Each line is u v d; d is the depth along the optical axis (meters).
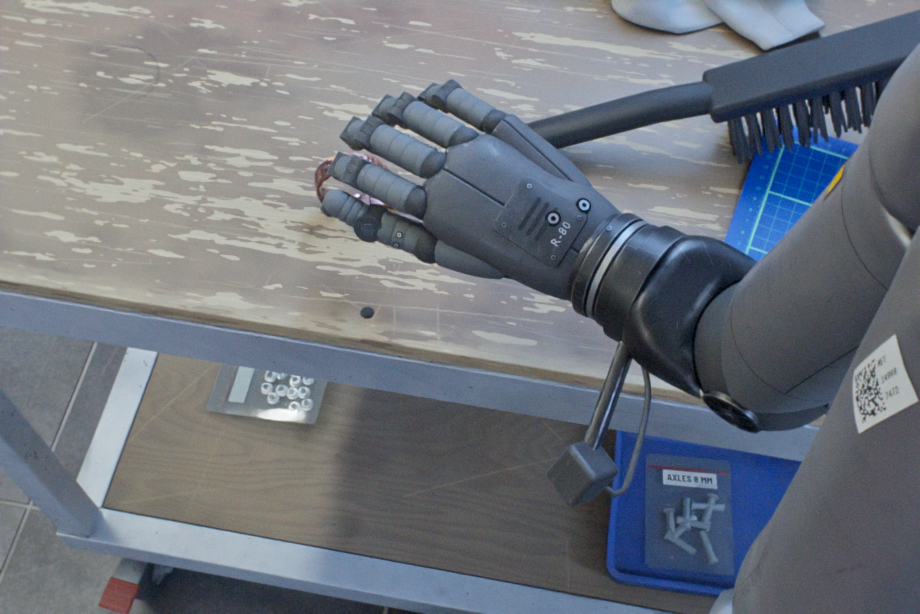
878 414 0.266
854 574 0.287
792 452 0.702
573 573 1.213
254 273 0.705
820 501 0.296
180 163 0.750
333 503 1.253
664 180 0.745
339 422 1.305
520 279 0.568
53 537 1.426
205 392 1.324
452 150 0.564
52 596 1.386
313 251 0.714
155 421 1.304
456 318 0.688
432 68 0.796
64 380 1.543
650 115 0.716
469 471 1.274
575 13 0.826
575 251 0.556
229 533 1.233
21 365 1.555
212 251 0.713
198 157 0.753
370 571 1.212
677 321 0.526
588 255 0.541
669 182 0.745
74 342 1.575
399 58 0.801
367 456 1.283
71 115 0.771
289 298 0.695
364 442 1.292
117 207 0.731
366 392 1.326
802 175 0.744
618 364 0.545
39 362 1.558
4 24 0.816
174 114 0.772
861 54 0.680
